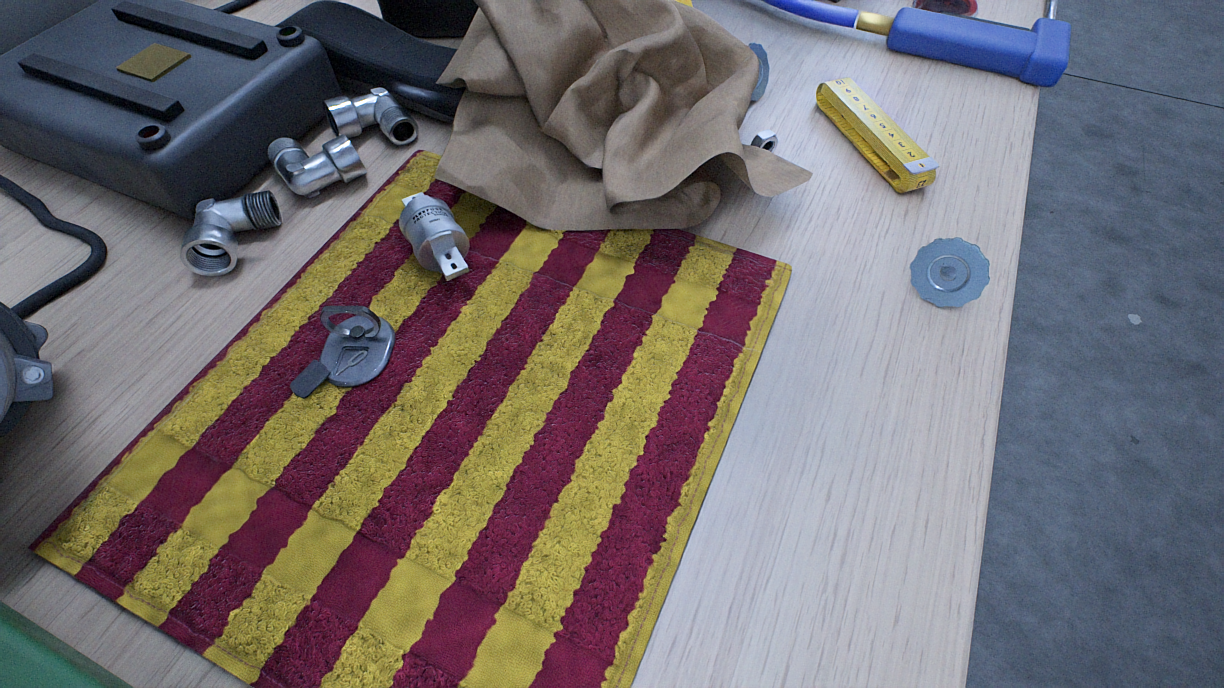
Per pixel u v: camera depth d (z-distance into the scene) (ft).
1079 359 4.491
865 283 1.168
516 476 0.941
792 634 0.828
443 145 1.407
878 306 1.137
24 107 1.233
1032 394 4.332
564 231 1.232
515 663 0.798
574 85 1.243
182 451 0.970
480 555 0.875
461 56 1.320
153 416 1.021
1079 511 3.860
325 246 1.215
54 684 0.714
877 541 0.896
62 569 0.884
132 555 0.880
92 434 1.004
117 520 0.909
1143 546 3.736
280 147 1.301
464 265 1.109
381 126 1.379
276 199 1.311
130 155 1.160
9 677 0.719
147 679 0.804
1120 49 6.729
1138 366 4.453
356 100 1.385
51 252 1.231
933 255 1.104
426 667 0.796
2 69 1.303
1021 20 1.684
